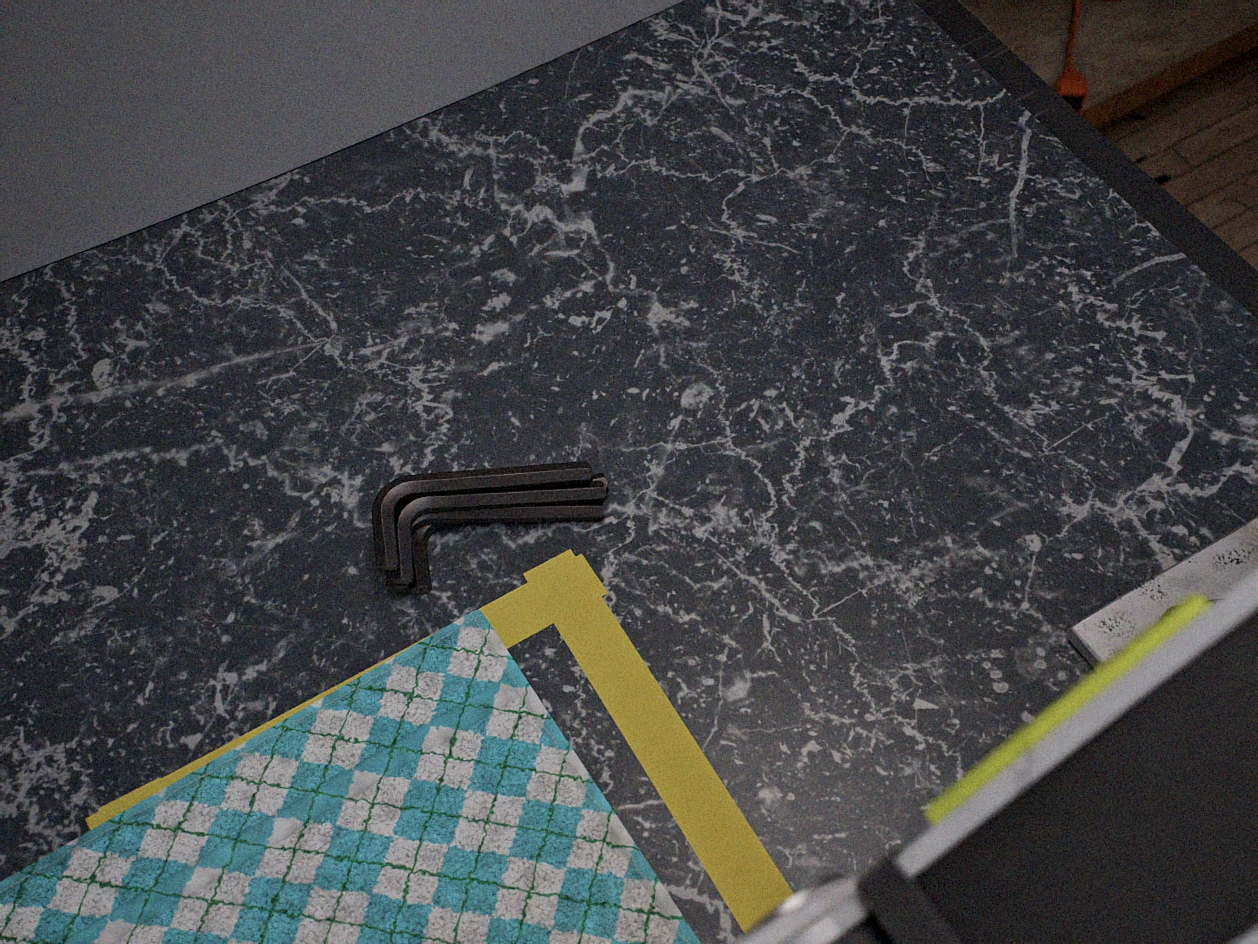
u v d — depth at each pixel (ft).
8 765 2.131
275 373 2.514
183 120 2.562
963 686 2.125
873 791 2.041
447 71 2.792
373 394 2.480
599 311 2.562
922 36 2.907
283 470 2.400
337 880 1.995
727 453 2.380
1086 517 2.277
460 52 2.772
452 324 2.560
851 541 2.273
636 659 2.174
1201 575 2.160
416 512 2.199
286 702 2.163
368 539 2.317
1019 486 2.315
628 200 2.708
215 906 1.984
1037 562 2.236
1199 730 0.840
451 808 2.043
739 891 1.970
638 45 2.936
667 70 2.893
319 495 2.369
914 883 0.927
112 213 2.644
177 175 2.649
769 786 2.052
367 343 2.543
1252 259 5.978
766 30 2.942
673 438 2.402
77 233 2.641
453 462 2.394
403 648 2.204
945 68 2.855
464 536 2.312
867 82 2.847
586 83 2.883
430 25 2.683
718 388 2.456
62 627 2.253
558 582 2.255
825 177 2.715
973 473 2.334
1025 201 2.655
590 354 2.509
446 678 2.156
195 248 2.679
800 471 2.353
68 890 2.010
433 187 2.745
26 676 2.209
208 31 2.450
